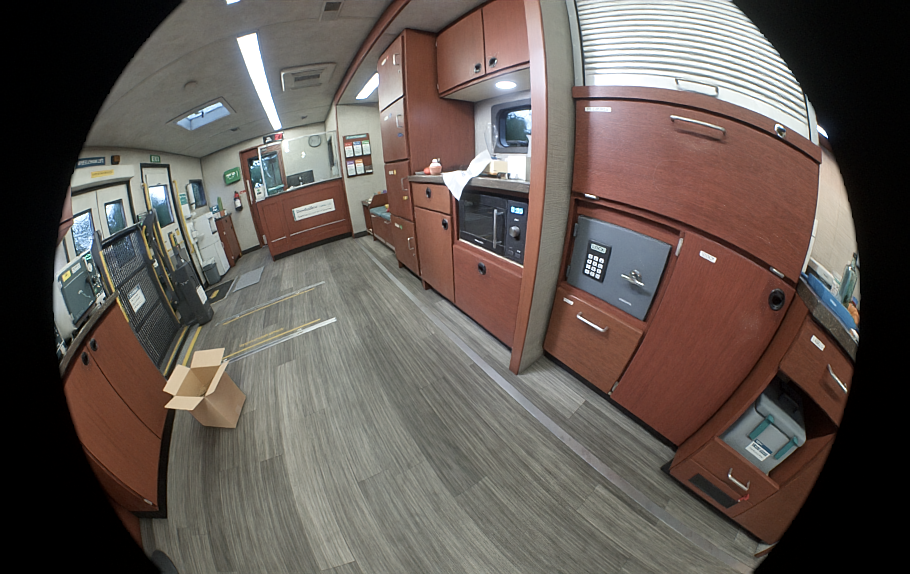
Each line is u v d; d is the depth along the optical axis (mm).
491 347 1344
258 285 2196
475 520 586
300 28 615
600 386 896
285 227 2732
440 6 645
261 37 503
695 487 378
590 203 742
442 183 1206
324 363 1243
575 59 475
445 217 1264
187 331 1416
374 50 1096
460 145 1532
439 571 420
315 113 2666
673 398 592
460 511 618
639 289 674
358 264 2464
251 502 492
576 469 705
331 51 1071
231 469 583
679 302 531
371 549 470
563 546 453
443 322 1559
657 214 529
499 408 999
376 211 2683
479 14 662
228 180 2612
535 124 591
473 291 1287
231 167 2599
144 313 870
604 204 673
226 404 775
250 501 494
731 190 289
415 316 1625
